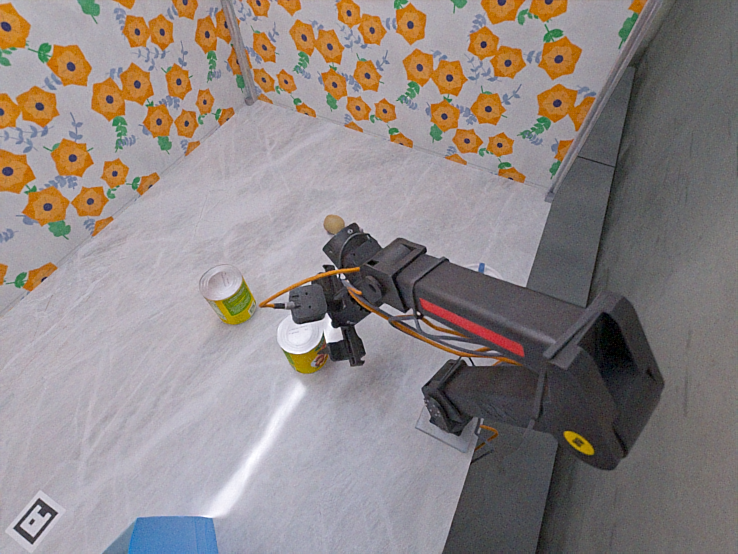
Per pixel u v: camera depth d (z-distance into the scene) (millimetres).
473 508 1304
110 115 799
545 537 1219
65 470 604
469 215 906
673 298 1051
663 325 1046
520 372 410
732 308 807
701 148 1257
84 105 747
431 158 1018
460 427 589
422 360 707
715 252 947
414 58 846
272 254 840
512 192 948
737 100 1151
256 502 581
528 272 816
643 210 1542
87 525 564
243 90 1120
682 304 997
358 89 974
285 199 933
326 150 1034
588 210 2067
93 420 646
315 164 1003
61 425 642
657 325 1076
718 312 846
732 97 1189
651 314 1135
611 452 279
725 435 691
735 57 1284
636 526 825
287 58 1000
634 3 613
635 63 2854
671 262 1144
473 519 1286
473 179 973
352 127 1080
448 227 885
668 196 1359
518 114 837
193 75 946
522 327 307
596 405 269
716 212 1016
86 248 848
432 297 379
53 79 684
